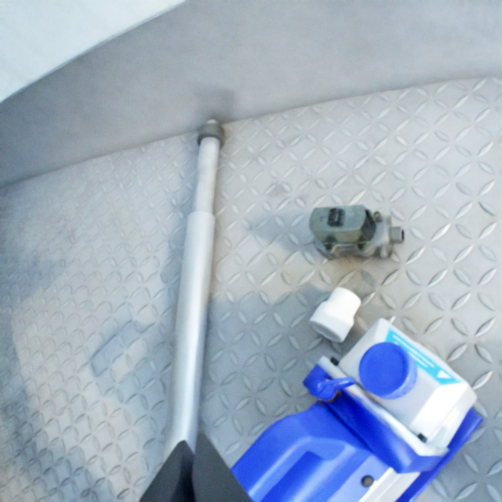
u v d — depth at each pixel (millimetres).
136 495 580
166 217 780
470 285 464
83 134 920
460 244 488
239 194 707
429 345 463
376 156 598
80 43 663
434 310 475
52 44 672
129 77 719
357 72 612
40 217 1050
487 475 376
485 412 403
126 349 704
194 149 817
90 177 987
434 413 318
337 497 324
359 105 650
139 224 814
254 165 716
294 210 636
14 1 582
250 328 596
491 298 445
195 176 783
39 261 968
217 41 610
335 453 294
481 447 391
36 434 746
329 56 595
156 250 759
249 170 717
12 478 738
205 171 715
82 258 873
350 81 633
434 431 321
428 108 582
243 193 703
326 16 530
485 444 390
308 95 683
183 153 830
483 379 418
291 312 573
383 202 564
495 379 411
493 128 517
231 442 541
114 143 934
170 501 66
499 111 521
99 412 681
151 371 657
